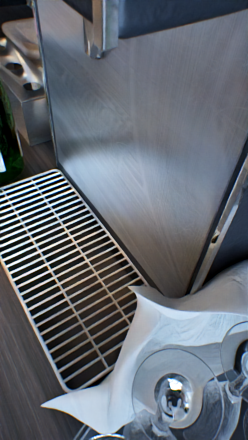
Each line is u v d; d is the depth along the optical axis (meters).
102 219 0.505
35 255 0.500
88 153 0.443
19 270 0.483
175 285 0.380
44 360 0.409
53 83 0.449
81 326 0.435
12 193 0.564
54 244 0.480
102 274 0.486
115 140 0.364
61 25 0.365
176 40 0.231
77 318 0.442
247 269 0.320
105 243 0.486
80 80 0.378
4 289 0.466
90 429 0.347
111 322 0.441
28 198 0.573
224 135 0.228
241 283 0.300
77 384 0.392
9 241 0.479
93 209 0.522
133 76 0.290
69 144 0.491
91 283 0.475
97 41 0.103
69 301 0.428
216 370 0.373
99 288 0.471
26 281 0.440
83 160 0.469
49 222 0.542
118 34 0.105
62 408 0.349
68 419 0.372
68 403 0.340
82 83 0.377
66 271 0.453
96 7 0.097
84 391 0.328
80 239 0.488
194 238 0.309
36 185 0.560
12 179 0.605
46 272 0.450
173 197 0.311
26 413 0.374
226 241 0.293
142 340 0.344
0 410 0.375
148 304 0.373
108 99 0.342
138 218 0.393
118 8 0.097
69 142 0.487
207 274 0.328
